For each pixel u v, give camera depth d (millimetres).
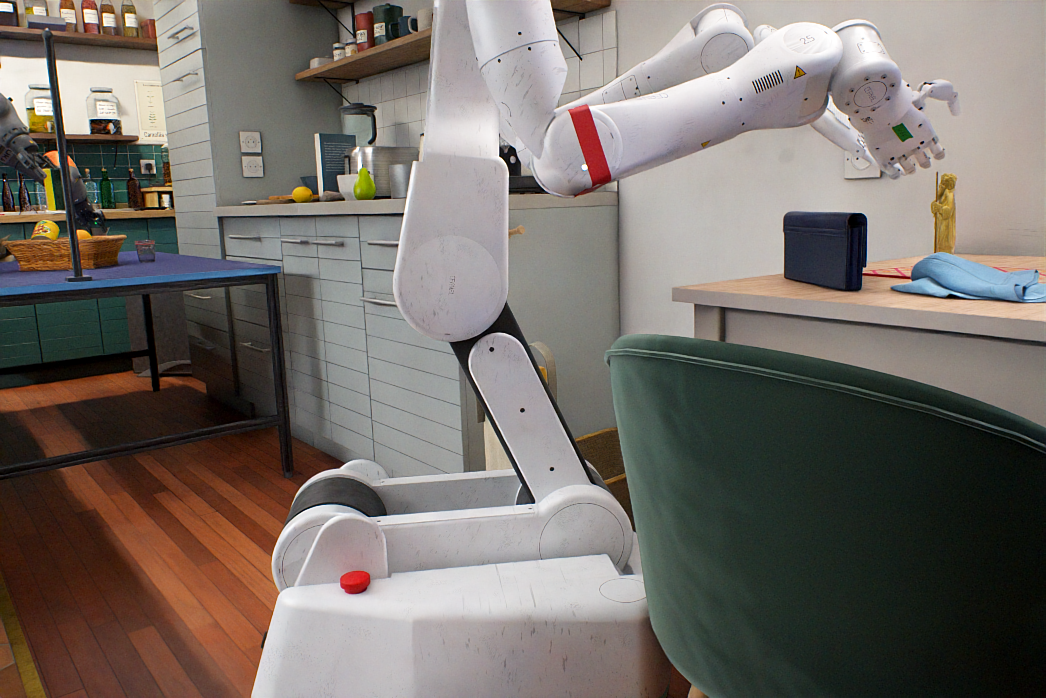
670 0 2119
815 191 1867
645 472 804
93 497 2579
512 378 1156
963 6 1570
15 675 1589
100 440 3228
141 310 4394
